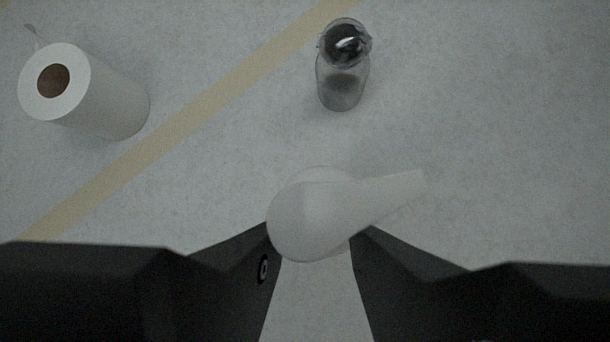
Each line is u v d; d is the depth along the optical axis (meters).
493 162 0.223
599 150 0.215
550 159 0.218
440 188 0.225
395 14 0.254
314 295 0.225
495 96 0.231
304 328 0.222
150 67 0.279
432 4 0.251
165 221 0.251
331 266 0.227
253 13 0.273
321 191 0.063
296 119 0.250
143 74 0.278
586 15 0.232
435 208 0.223
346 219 0.061
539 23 0.236
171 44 0.280
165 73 0.275
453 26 0.245
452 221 0.220
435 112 0.235
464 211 0.220
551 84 0.227
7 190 0.277
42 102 0.206
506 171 0.221
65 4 0.305
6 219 0.272
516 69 0.232
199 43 0.276
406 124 0.237
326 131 0.245
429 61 0.243
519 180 0.219
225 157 0.253
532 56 0.232
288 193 0.064
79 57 0.208
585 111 0.220
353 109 0.245
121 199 0.260
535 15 0.238
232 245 0.067
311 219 0.062
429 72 0.241
